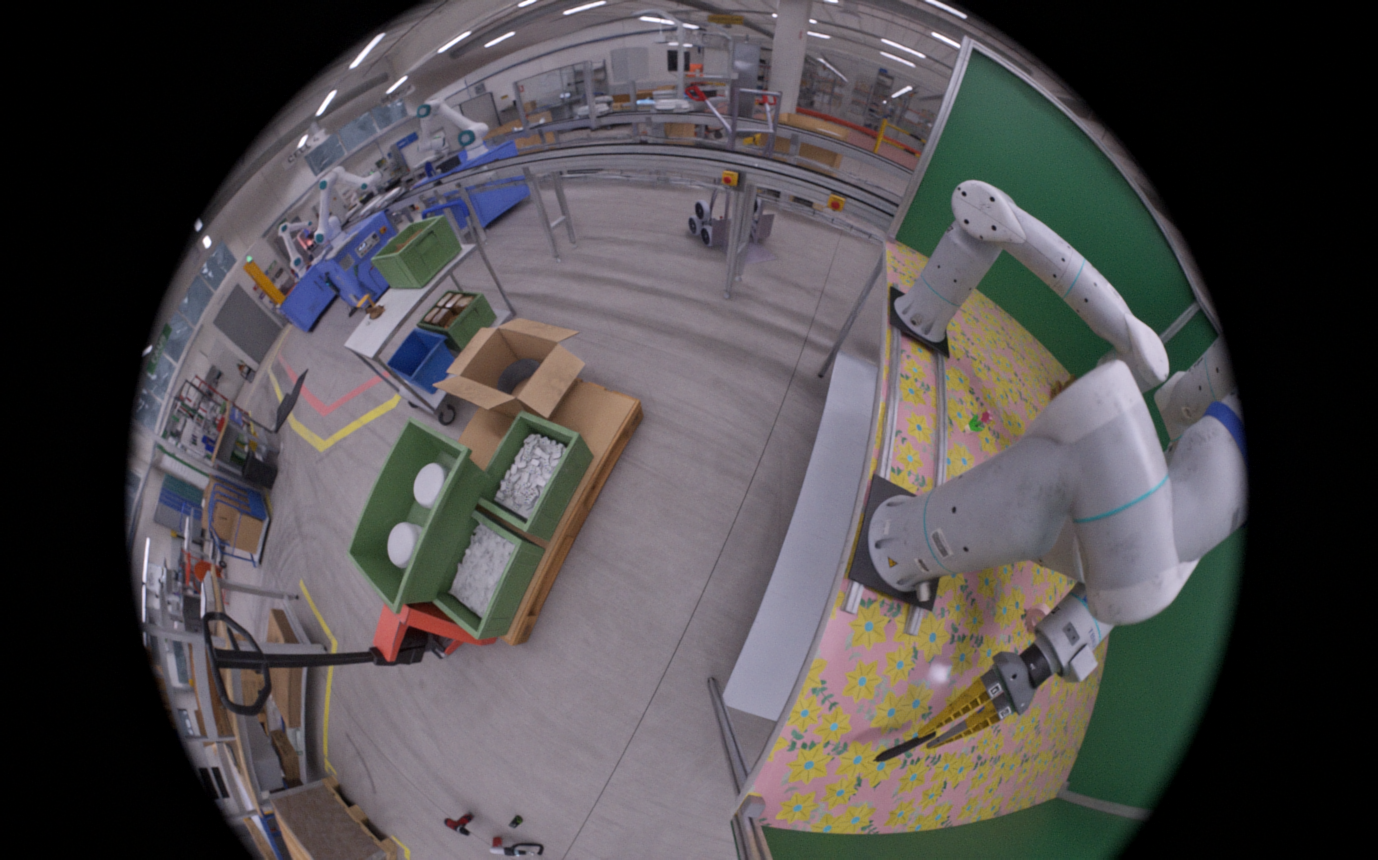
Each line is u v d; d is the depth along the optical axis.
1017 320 0.715
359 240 1.355
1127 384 0.066
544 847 0.913
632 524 1.412
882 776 0.363
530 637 1.263
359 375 1.756
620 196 2.353
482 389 1.092
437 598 0.954
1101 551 0.103
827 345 1.719
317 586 1.250
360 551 0.820
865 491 0.509
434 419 1.583
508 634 1.127
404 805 0.866
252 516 1.146
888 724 0.394
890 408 0.535
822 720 0.404
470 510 1.023
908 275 0.714
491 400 1.038
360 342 0.912
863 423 1.310
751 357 1.674
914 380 0.583
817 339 1.731
